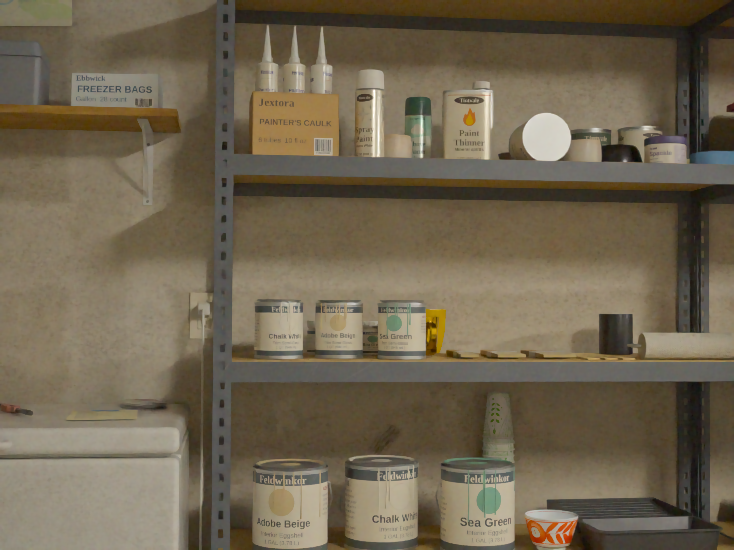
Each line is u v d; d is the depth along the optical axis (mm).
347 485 2560
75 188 2776
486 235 2893
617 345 2752
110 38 2797
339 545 2590
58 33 2783
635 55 2954
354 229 2854
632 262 2936
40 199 2766
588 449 2907
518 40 2919
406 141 2531
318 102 2487
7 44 2563
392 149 2518
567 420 2903
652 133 2733
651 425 2929
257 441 2809
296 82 2493
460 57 2899
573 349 2911
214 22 2828
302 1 2737
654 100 2957
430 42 2891
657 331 2938
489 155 2539
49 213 2767
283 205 2835
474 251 2888
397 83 2878
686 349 2516
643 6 2765
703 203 2936
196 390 2796
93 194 2781
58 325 2761
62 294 2765
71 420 2302
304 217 2840
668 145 2537
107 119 2614
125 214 2788
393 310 2459
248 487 2803
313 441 2825
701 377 2463
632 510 2782
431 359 2474
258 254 2824
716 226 2966
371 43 2873
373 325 2652
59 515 2156
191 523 2784
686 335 2529
